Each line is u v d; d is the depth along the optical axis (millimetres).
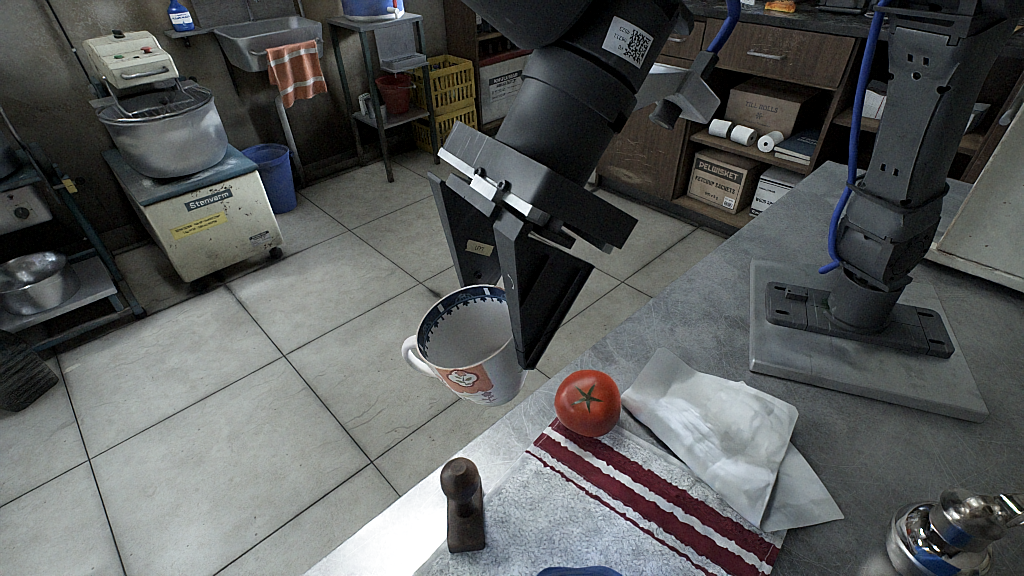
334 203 2676
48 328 1944
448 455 1463
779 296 618
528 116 248
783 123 2115
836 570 396
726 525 422
